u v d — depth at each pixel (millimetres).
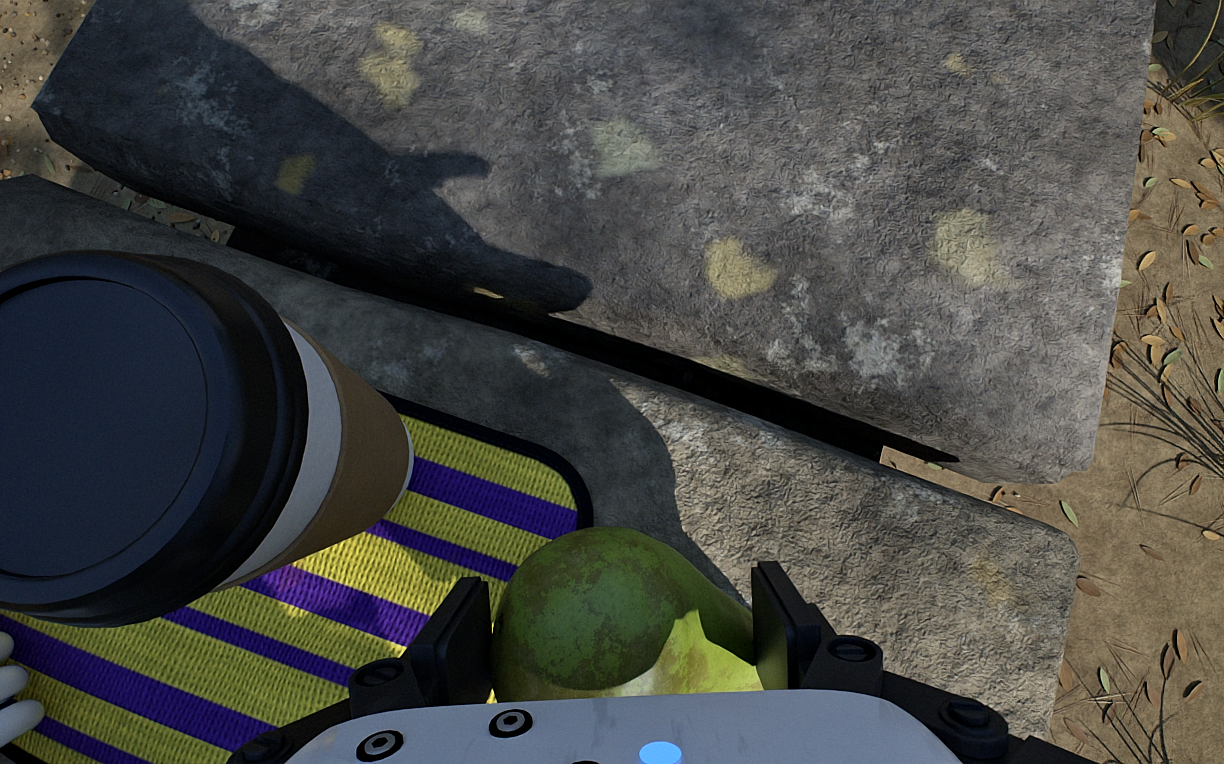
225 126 219
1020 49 236
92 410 90
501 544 189
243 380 91
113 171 246
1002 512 202
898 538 195
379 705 103
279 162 217
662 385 216
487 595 157
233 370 91
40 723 174
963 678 187
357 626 182
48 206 210
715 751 74
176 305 91
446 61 227
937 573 193
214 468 87
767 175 221
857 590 191
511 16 232
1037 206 221
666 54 230
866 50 233
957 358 208
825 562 193
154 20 228
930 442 228
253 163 216
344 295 211
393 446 158
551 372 204
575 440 199
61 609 83
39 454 88
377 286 286
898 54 233
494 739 80
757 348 210
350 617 183
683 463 198
